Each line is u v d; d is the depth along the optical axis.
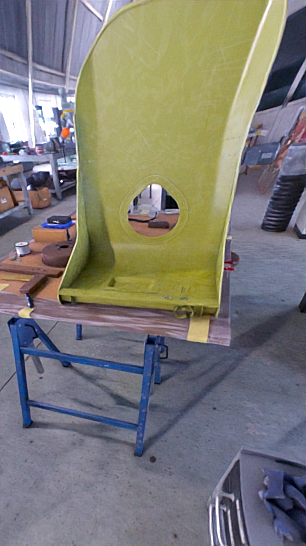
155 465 1.189
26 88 9.432
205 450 1.230
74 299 0.866
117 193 0.930
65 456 1.244
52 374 1.655
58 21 9.373
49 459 1.237
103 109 0.802
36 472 1.193
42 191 4.785
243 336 1.836
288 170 2.939
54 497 1.109
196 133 0.782
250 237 3.248
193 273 0.953
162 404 1.440
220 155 0.798
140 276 0.955
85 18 10.451
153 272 0.979
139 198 5.108
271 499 0.607
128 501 1.082
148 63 0.740
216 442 1.257
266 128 9.634
